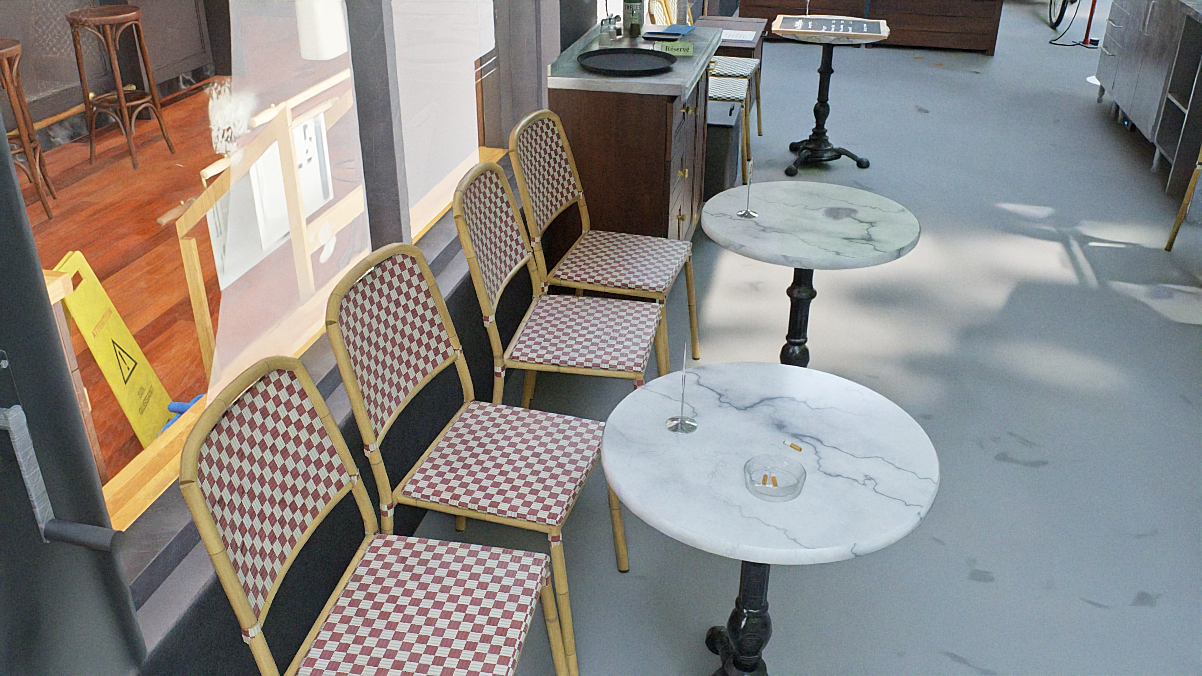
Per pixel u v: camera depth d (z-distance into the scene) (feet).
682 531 5.299
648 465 5.797
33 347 4.313
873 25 17.049
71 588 4.708
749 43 19.885
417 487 7.179
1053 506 9.428
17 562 4.350
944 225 15.695
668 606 8.250
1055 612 8.186
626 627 8.038
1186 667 7.651
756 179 17.550
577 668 7.417
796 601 8.304
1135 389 11.321
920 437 6.060
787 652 7.803
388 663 5.704
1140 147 19.370
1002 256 14.636
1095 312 13.038
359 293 7.125
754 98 21.541
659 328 9.900
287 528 5.969
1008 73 24.617
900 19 26.470
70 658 4.748
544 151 10.797
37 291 4.301
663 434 6.081
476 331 10.164
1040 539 9.004
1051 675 7.589
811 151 17.981
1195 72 17.218
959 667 7.664
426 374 7.797
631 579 8.535
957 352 12.072
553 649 6.908
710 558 8.776
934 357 11.961
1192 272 14.176
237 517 5.510
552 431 7.814
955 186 17.296
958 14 26.094
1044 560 8.753
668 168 11.652
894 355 12.001
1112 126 20.626
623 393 11.211
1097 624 8.063
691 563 8.717
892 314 12.960
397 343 7.498
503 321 11.030
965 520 9.245
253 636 5.379
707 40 13.240
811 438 6.047
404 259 7.635
